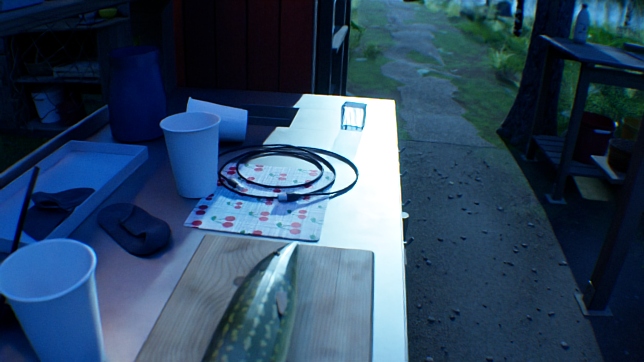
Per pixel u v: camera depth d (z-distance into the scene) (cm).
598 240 226.0
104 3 73.8
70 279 42.2
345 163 86.1
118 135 91.2
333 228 66.3
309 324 45.7
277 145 91.5
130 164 78.3
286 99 120.0
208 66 133.4
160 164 83.0
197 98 119.0
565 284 193.7
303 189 76.2
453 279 197.4
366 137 98.1
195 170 69.8
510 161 314.3
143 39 116.7
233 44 129.8
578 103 238.0
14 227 61.4
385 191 76.8
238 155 87.6
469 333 167.9
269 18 125.5
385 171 83.7
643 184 151.2
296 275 48.7
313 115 109.4
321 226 66.4
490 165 306.5
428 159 311.0
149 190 74.1
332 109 114.0
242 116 89.9
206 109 88.1
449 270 203.0
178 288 49.5
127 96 87.5
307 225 66.5
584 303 180.6
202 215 67.8
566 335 165.2
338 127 102.8
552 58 286.8
